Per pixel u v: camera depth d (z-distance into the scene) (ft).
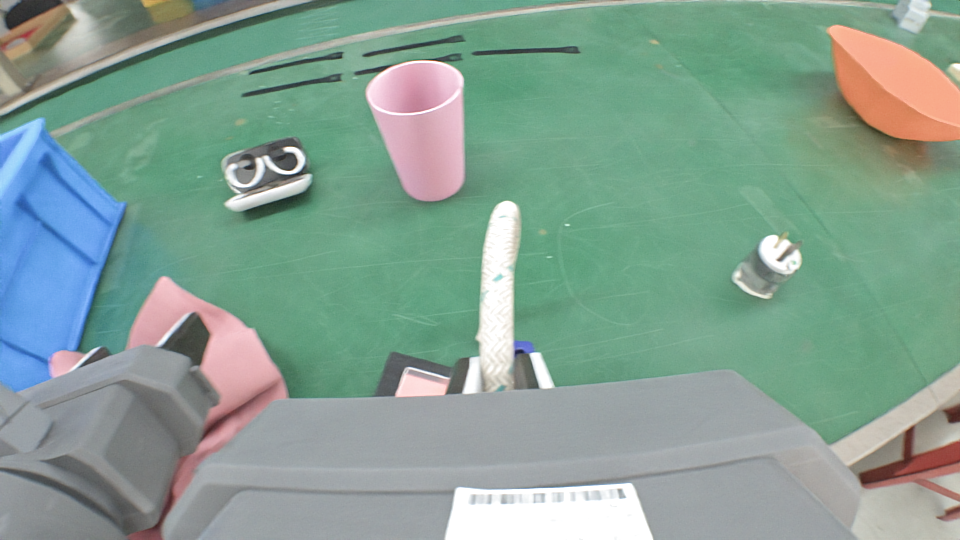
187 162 1.458
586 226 1.191
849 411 0.847
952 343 0.905
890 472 2.404
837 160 1.324
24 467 0.324
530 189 1.279
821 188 1.248
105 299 1.123
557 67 1.659
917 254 1.082
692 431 0.173
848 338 0.951
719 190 1.252
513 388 0.415
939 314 0.960
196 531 0.169
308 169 1.381
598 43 1.769
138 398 0.481
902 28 2.063
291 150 1.265
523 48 1.756
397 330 1.037
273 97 1.654
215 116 1.616
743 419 0.176
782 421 0.168
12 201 0.796
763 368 0.930
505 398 0.226
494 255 0.460
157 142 1.555
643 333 1.002
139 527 0.423
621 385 0.228
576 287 1.083
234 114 1.609
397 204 1.269
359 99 1.594
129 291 1.136
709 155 1.342
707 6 2.021
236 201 1.185
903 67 1.498
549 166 1.332
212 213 1.295
